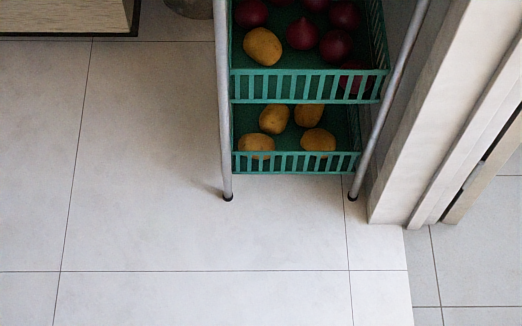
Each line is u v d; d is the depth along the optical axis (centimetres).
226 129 113.9
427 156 111.5
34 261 133.2
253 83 104.6
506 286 133.1
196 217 138.8
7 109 150.7
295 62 114.1
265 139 132.2
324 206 140.8
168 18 164.9
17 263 133.0
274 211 139.9
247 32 117.0
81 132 148.2
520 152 148.5
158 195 141.1
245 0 114.6
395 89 103.5
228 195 138.4
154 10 166.0
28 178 142.3
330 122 140.0
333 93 107.5
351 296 131.3
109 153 145.8
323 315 129.3
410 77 109.1
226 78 100.6
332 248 136.2
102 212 138.8
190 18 164.4
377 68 110.7
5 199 139.7
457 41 83.6
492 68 88.9
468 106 97.5
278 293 131.3
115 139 147.5
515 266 135.3
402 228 138.8
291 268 133.9
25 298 129.5
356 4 115.5
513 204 142.1
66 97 152.7
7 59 157.5
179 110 151.7
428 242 137.4
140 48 160.1
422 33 101.9
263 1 120.7
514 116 101.7
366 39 116.9
